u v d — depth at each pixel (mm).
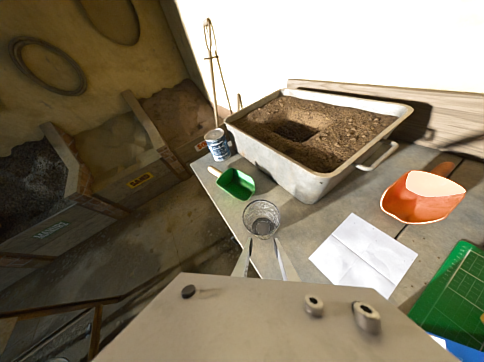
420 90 346
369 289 52
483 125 301
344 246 286
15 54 1047
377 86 407
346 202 343
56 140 1355
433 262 241
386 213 307
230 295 52
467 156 342
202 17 916
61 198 1319
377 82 416
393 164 380
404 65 358
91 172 1440
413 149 396
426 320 203
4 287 1320
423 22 304
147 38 1405
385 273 246
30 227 1164
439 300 212
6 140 1298
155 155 1452
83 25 1164
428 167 352
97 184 1332
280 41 584
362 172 386
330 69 495
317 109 448
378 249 270
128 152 1526
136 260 1206
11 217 1264
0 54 1046
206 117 1736
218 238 1161
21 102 1221
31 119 1306
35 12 1025
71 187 1188
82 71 1282
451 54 299
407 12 313
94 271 1232
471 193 294
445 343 140
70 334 962
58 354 905
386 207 309
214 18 829
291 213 358
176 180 1702
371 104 369
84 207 1286
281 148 364
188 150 1542
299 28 502
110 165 1472
